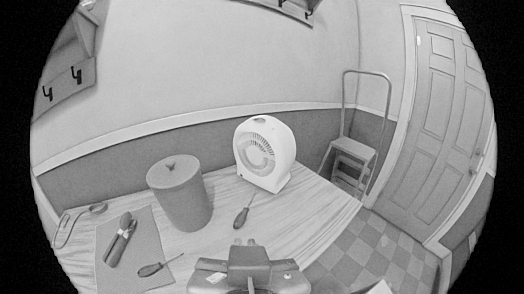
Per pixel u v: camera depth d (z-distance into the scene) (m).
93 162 0.243
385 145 0.966
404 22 0.388
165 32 0.265
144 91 0.312
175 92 0.378
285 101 0.654
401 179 0.852
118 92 0.253
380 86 0.871
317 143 0.966
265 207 0.408
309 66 0.651
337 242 0.906
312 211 0.388
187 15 0.273
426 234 0.512
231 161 0.613
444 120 0.409
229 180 0.522
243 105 0.536
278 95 0.618
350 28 0.727
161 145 0.412
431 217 0.509
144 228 0.267
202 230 0.314
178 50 0.321
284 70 0.579
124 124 0.302
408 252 0.547
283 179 0.485
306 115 0.781
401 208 0.832
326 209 0.390
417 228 0.629
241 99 0.527
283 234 0.320
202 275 0.070
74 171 0.176
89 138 0.216
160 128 0.383
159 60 0.300
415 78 0.556
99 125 0.236
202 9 0.286
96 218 0.206
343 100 0.826
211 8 0.300
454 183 0.331
